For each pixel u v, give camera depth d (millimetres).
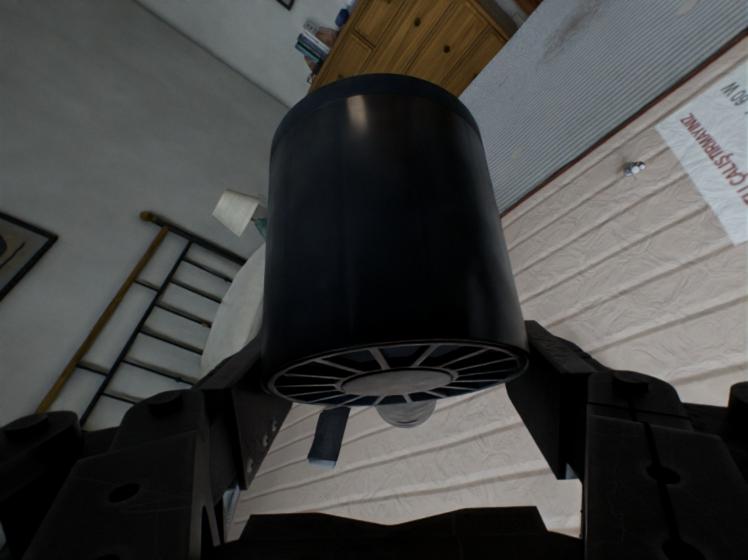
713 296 353
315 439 877
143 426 58
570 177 581
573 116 649
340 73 2209
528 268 570
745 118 401
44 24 1971
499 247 82
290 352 68
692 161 429
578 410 67
